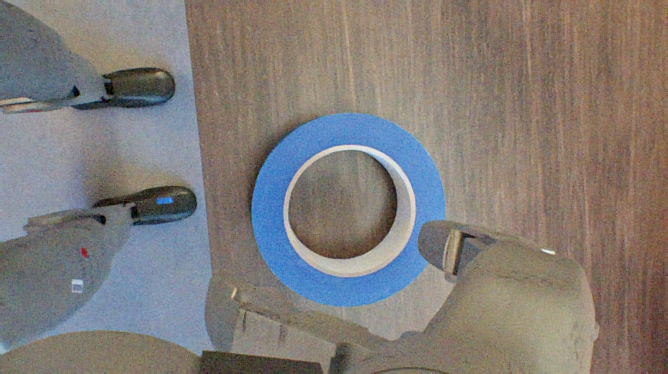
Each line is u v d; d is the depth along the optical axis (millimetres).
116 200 1100
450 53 369
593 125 387
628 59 384
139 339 90
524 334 130
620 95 387
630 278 406
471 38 370
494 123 379
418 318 391
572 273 159
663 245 406
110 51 1102
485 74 374
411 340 117
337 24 358
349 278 344
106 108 1115
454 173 380
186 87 1127
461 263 228
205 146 359
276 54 356
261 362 94
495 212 388
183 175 1149
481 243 220
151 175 1142
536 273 153
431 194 343
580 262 400
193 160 1147
